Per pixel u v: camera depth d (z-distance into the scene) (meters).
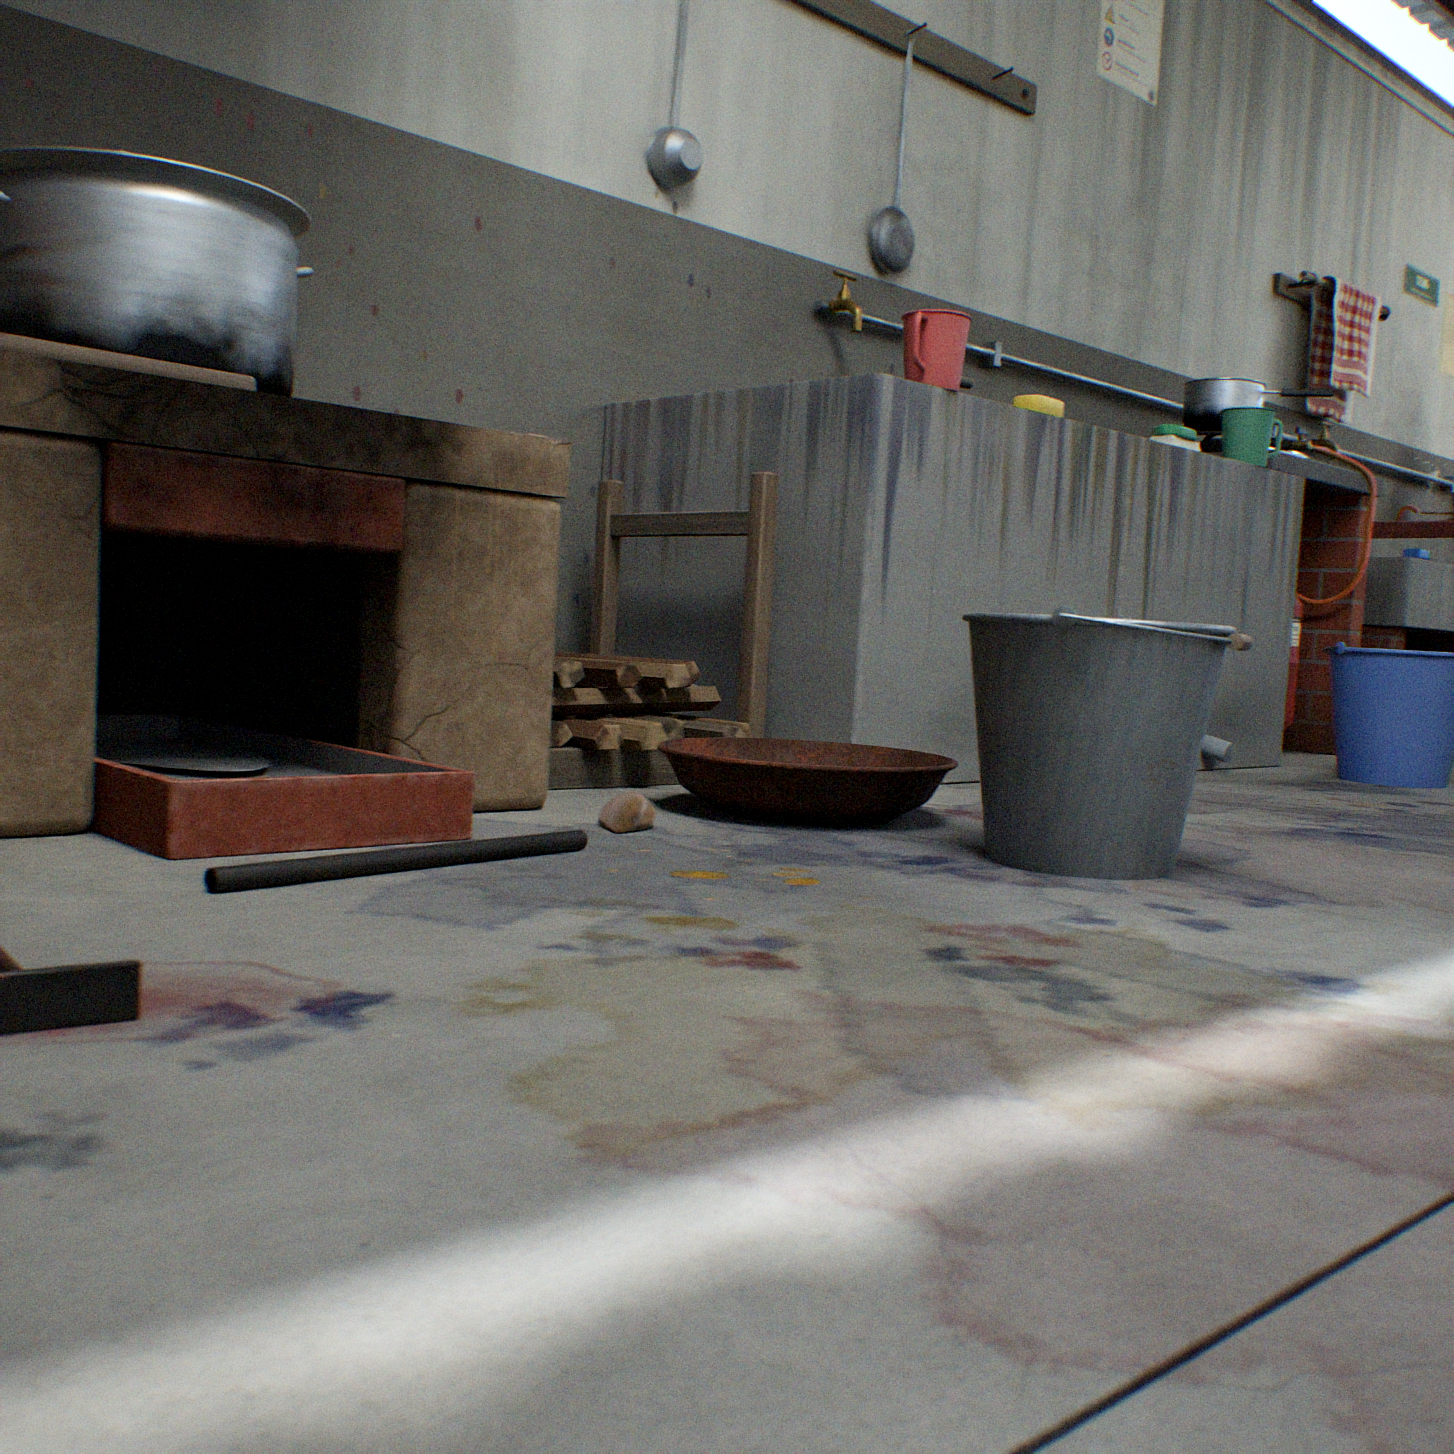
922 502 2.379
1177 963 1.164
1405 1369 0.514
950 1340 0.516
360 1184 0.625
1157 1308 0.550
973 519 2.475
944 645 2.453
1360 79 4.781
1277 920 1.380
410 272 2.477
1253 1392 0.492
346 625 1.781
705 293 2.933
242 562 1.988
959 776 2.515
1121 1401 0.483
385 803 1.510
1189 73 4.076
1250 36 4.281
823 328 3.174
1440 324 5.399
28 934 1.040
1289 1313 0.552
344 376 2.412
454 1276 0.543
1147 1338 0.526
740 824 1.839
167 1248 0.553
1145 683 1.523
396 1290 0.530
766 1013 0.941
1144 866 1.576
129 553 2.066
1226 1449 0.455
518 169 2.605
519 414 2.655
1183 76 4.056
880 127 3.237
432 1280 0.539
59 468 1.420
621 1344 0.500
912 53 3.252
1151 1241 0.613
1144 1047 0.912
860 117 3.191
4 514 1.389
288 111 2.304
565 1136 0.697
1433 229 5.279
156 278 1.654
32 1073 0.743
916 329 2.335
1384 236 5.011
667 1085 0.783
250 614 1.972
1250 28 4.277
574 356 2.727
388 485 1.666
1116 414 3.986
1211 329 4.286
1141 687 1.524
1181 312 4.165
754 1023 0.915
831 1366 0.493
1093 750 1.540
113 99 2.122
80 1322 0.493
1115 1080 0.838
